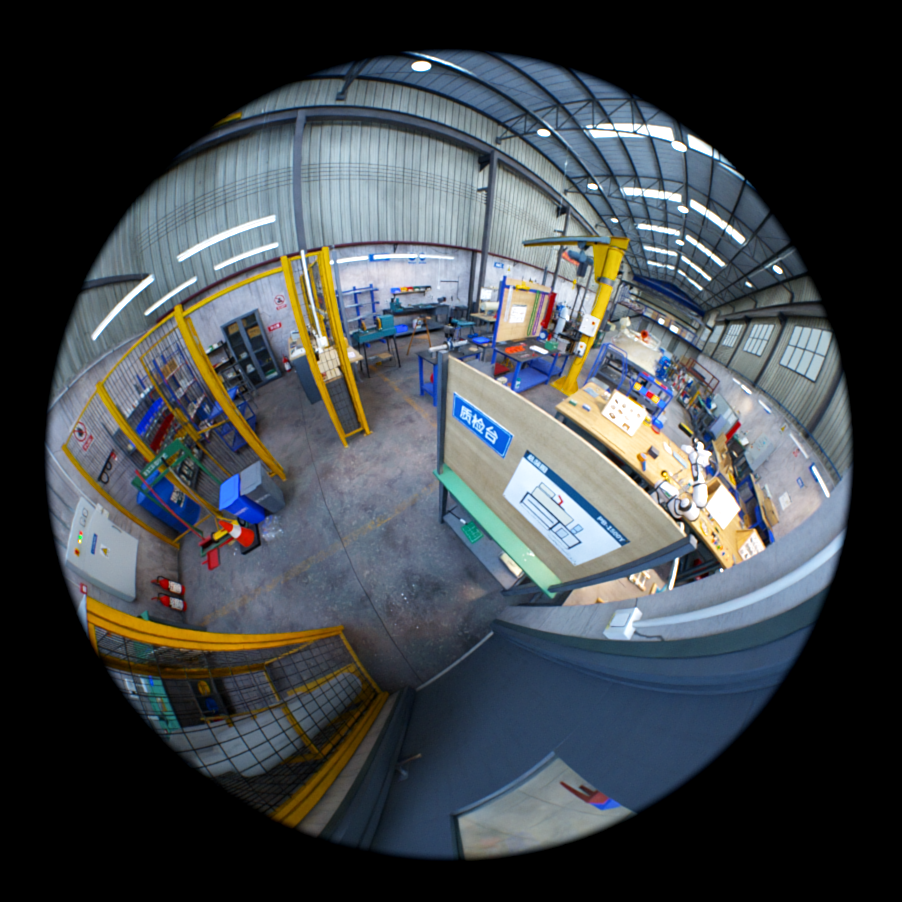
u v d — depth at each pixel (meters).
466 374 0.653
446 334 2.489
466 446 0.877
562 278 8.102
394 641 1.175
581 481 0.475
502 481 0.779
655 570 1.442
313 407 2.999
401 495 2.059
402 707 0.629
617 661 0.232
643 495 0.334
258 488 1.441
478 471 0.894
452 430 0.909
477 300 5.812
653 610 0.269
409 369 3.894
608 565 0.484
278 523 1.692
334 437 2.556
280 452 2.325
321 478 2.117
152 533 0.710
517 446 0.623
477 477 0.926
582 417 1.836
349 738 0.297
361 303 4.279
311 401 3.017
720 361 4.837
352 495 2.013
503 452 0.689
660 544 0.316
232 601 1.033
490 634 1.245
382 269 3.917
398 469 2.273
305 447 2.411
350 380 1.953
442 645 1.182
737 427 2.011
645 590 0.759
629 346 3.565
